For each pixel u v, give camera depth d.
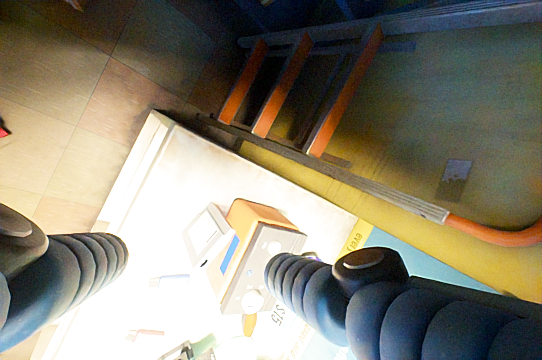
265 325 0.429
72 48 0.764
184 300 0.317
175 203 0.265
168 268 0.288
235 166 0.291
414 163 0.462
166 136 0.248
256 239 0.235
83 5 0.719
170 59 0.920
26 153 0.786
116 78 0.849
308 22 1.066
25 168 0.797
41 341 0.844
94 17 0.768
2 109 0.725
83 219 0.939
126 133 0.922
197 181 0.271
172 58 0.923
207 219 0.261
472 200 0.370
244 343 0.396
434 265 0.363
